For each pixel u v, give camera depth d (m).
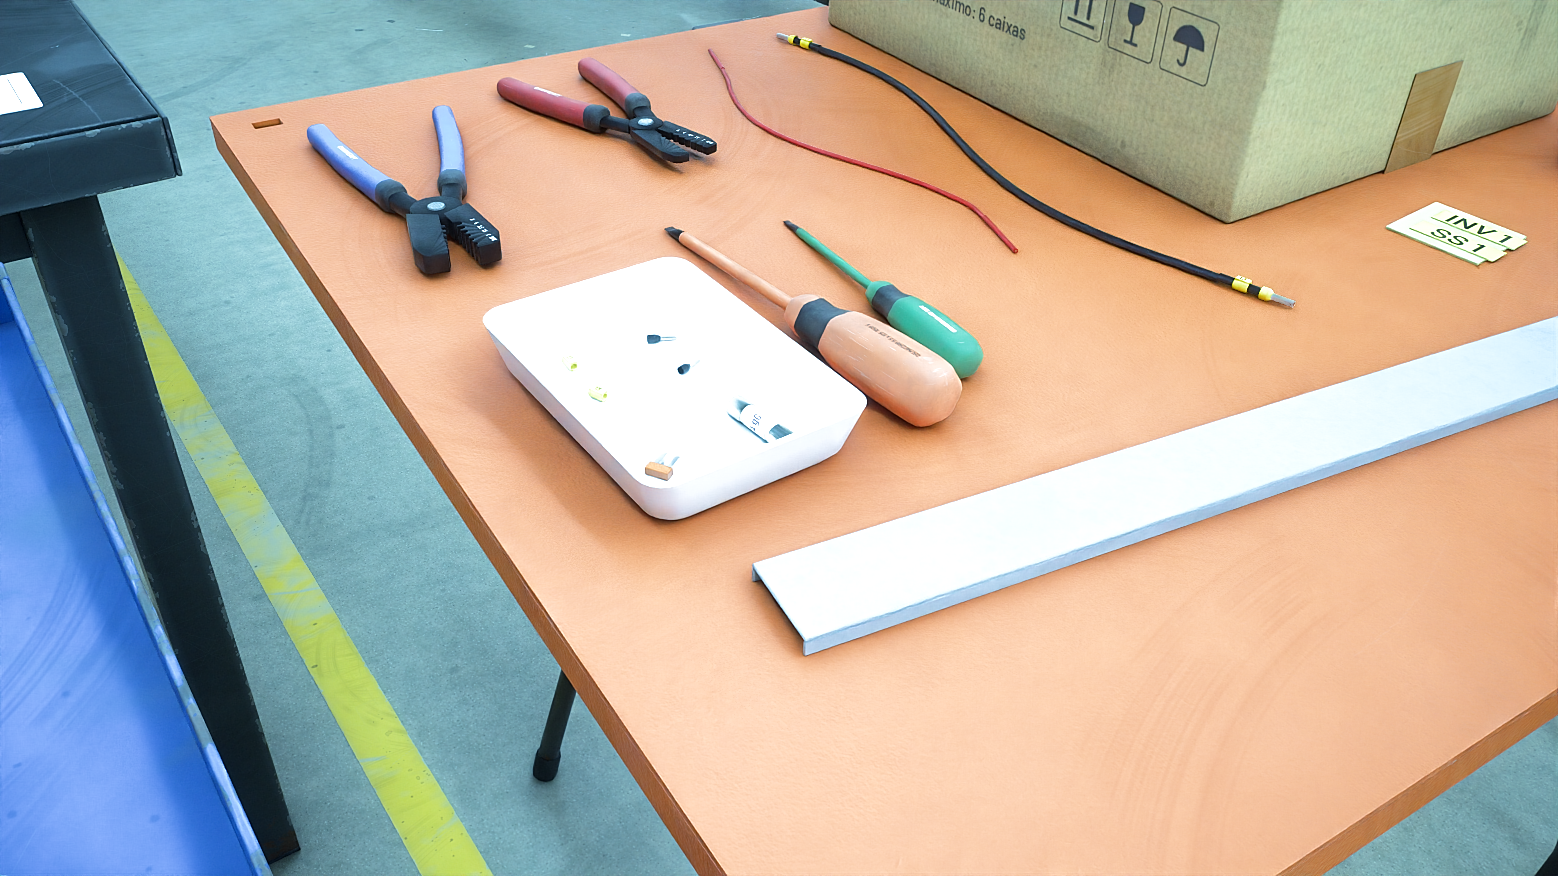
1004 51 0.860
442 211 0.708
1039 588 0.493
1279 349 0.639
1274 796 0.415
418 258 0.672
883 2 0.953
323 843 1.332
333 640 1.567
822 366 0.562
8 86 0.876
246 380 2.020
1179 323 0.657
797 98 0.894
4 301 0.673
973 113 0.879
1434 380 0.603
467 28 3.378
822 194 0.770
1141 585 0.496
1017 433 0.576
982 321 0.654
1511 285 0.698
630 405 0.579
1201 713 0.443
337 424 1.931
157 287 2.249
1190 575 0.501
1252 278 0.698
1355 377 0.620
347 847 1.328
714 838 0.397
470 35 3.335
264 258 2.342
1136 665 0.461
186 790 0.438
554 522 0.518
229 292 2.240
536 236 0.718
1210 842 0.400
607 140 0.828
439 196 0.724
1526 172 0.821
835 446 0.545
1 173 0.808
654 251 0.707
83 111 0.847
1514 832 1.377
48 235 0.889
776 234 0.727
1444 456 0.569
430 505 1.781
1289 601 0.490
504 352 0.581
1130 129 0.787
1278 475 0.540
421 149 0.810
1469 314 0.671
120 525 1.732
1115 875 0.390
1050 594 0.490
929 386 0.557
